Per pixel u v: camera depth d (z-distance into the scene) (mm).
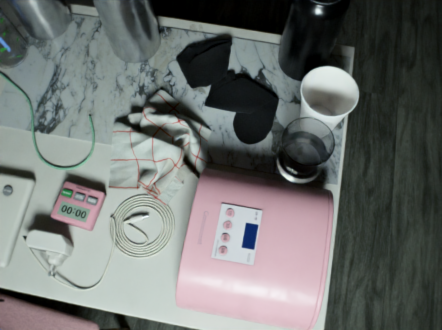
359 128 1642
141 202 759
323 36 704
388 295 1443
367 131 1639
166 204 753
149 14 751
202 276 628
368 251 1491
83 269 720
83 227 723
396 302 1435
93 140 788
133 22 734
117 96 823
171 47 859
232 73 830
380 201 1549
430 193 1560
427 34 1786
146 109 773
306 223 647
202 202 657
